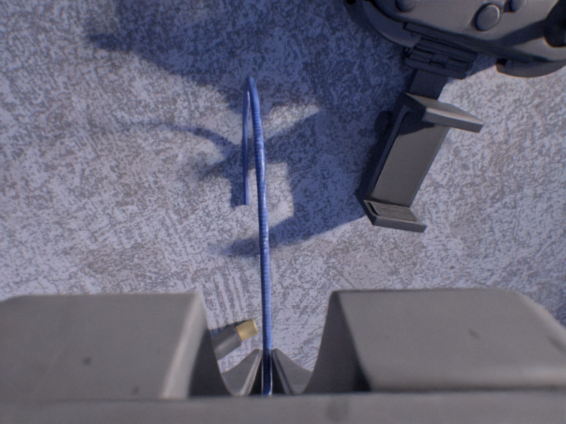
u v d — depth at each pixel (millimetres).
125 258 221
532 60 171
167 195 208
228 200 215
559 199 248
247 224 223
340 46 188
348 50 189
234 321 253
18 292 221
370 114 205
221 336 239
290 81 192
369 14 153
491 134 221
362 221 234
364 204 208
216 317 249
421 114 165
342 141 209
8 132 183
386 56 193
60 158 192
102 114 186
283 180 214
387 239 242
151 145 195
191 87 186
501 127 220
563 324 301
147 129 192
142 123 190
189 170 204
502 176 234
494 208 244
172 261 226
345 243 239
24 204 199
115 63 177
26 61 172
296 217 226
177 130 194
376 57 193
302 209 224
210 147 200
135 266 224
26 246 209
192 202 212
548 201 247
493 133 221
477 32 158
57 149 190
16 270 215
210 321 250
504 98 212
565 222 257
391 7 149
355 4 160
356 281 253
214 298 242
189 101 189
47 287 222
